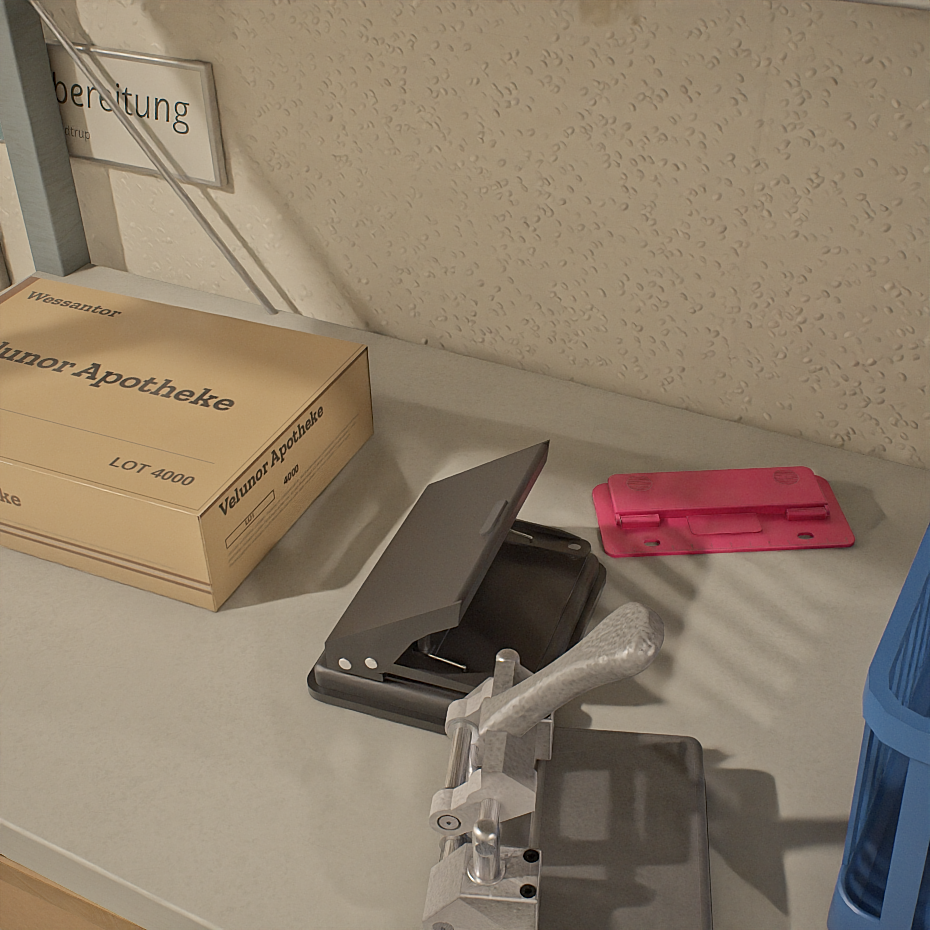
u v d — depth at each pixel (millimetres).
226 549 596
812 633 579
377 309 836
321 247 831
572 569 592
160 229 894
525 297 773
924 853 387
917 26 583
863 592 602
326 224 818
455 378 775
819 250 665
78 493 594
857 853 464
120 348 694
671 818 457
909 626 404
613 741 489
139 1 794
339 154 783
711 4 624
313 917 459
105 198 904
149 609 603
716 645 574
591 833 453
